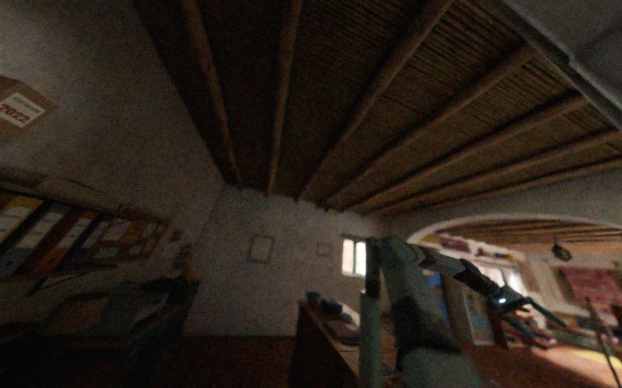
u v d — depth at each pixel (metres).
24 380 0.658
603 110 0.356
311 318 1.437
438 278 4.202
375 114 1.376
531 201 2.073
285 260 3.146
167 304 1.520
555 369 2.837
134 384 1.184
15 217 0.545
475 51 0.914
